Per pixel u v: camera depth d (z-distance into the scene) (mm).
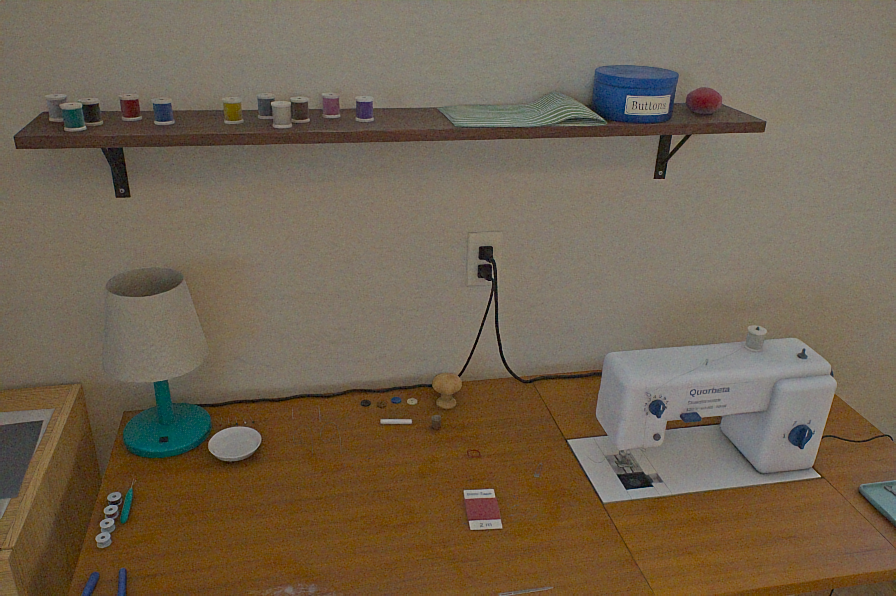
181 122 1194
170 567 1092
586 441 1388
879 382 1872
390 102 1336
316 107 1314
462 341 1579
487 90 1362
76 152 1267
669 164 1499
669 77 1269
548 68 1367
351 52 1286
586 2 1331
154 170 1304
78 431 1385
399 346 1553
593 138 1443
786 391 1239
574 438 1397
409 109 1331
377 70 1308
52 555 1208
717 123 1305
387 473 1290
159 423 1354
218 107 1281
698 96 1345
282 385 1537
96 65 1217
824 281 1703
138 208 1327
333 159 1359
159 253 1368
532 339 1612
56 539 1231
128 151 1283
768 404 1269
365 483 1266
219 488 1245
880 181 1618
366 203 1407
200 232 1367
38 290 1353
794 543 1172
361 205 1406
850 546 1171
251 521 1179
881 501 1262
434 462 1320
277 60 1268
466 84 1349
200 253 1384
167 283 1317
